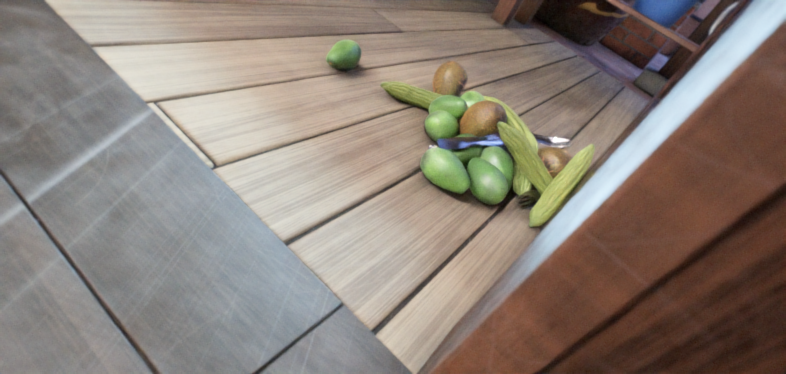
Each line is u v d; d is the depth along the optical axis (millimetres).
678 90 243
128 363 312
